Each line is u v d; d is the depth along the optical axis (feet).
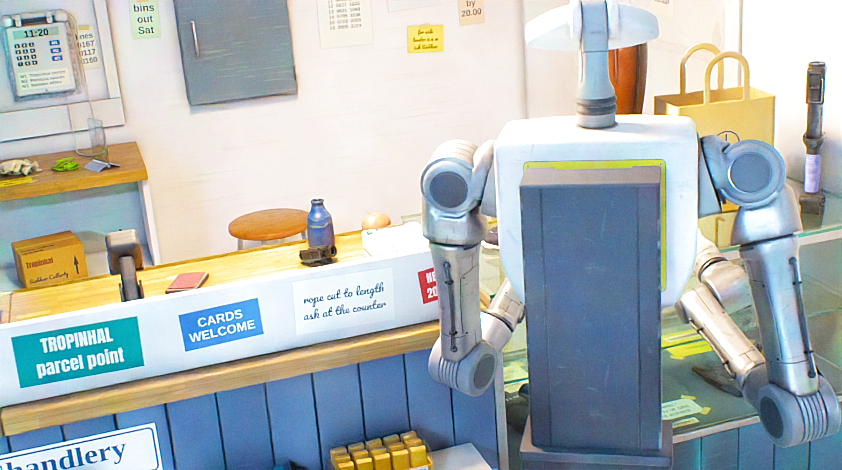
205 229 13.946
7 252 13.176
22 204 13.075
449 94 14.475
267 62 13.254
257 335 6.795
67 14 12.715
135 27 12.984
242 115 13.687
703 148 5.573
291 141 13.979
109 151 12.882
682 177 5.368
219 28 12.963
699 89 11.301
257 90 13.311
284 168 14.049
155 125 13.385
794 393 5.548
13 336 6.322
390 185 14.573
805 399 5.542
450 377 6.506
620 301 5.238
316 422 7.108
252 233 12.516
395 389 7.213
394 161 14.495
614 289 5.225
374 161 14.407
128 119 13.264
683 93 8.604
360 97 14.103
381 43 13.991
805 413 5.518
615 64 8.181
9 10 12.508
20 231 13.155
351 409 7.154
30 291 8.286
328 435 7.154
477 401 7.441
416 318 7.110
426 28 14.114
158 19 13.041
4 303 8.082
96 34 12.876
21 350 6.357
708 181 5.504
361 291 6.931
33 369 6.411
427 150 14.599
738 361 6.080
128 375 6.605
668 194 5.410
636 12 5.595
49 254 12.233
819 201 8.250
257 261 8.541
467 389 6.469
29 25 12.355
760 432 8.347
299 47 13.674
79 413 6.438
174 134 13.488
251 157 13.873
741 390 6.035
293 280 6.768
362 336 7.000
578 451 5.507
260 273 8.274
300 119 13.935
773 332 5.567
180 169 13.632
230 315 6.701
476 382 6.488
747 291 6.505
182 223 13.831
